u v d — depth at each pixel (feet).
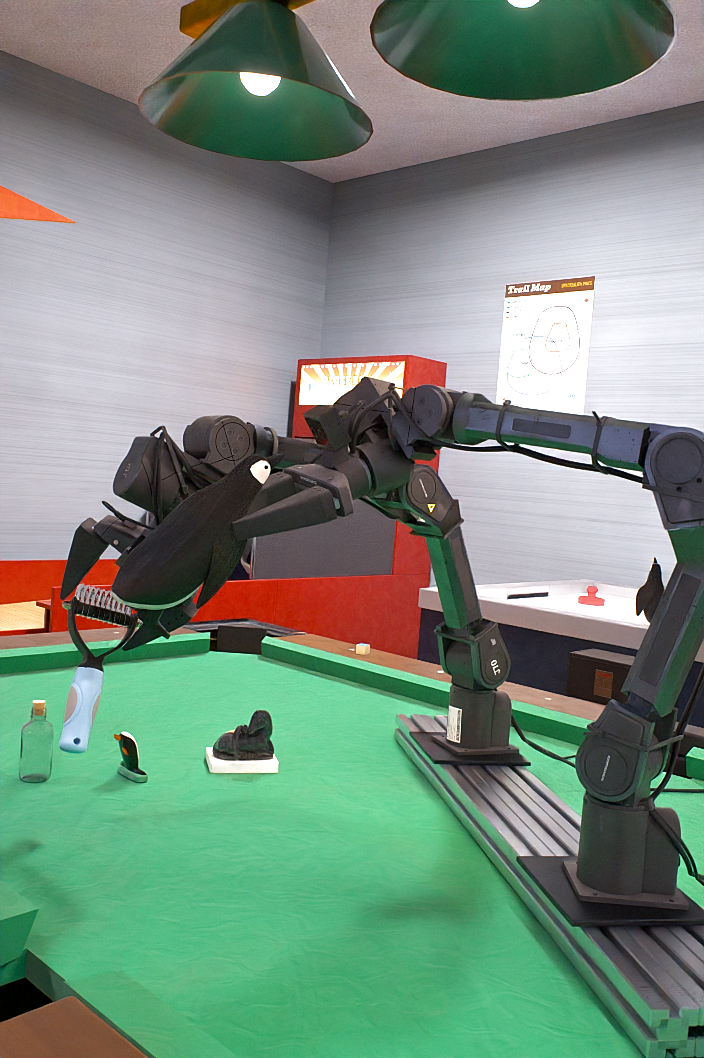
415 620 14.688
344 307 16.347
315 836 3.563
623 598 12.179
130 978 2.274
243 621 7.590
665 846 2.866
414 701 5.873
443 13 3.725
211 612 11.727
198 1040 2.046
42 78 12.561
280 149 4.981
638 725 2.761
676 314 12.231
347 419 3.425
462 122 13.360
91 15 10.981
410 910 3.009
